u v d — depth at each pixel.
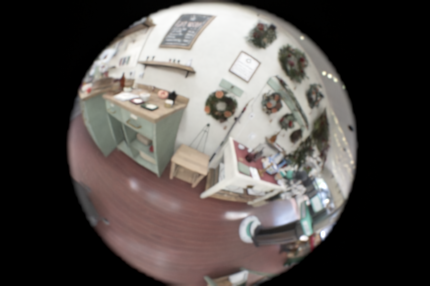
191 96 0.673
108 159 0.463
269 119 0.717
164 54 0.355
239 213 0.912
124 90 0.336
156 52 0.312
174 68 0.482
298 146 0.849
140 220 0.347
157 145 0.515
